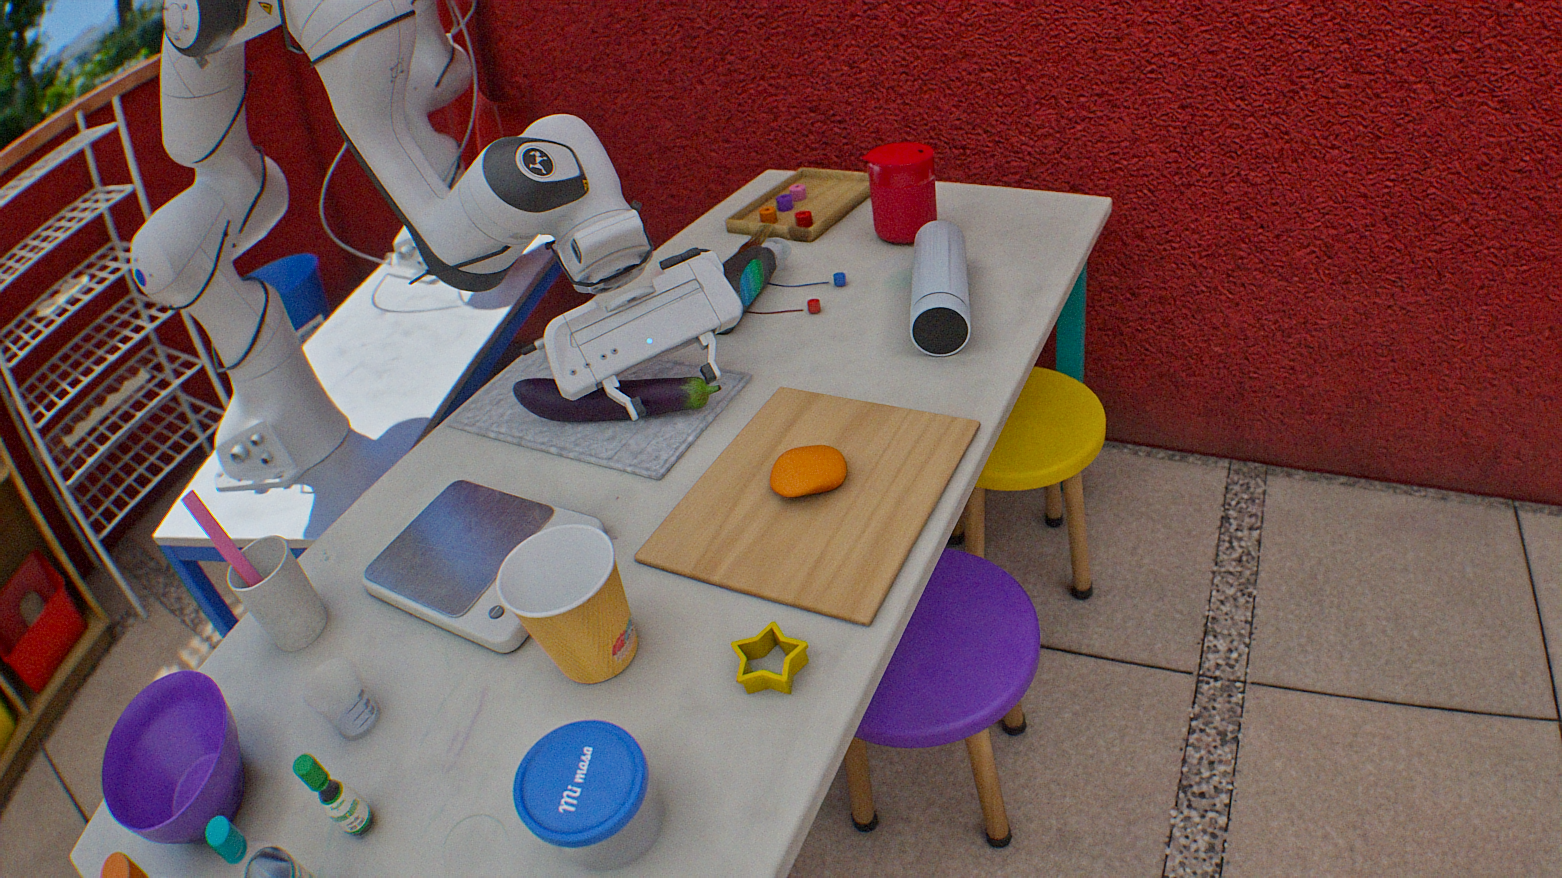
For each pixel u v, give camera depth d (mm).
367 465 863
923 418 821
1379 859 986
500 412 815
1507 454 1513
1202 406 1610
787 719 548
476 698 532
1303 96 1243
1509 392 1440
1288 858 995
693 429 803
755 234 1152
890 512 712
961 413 842
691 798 491
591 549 571
